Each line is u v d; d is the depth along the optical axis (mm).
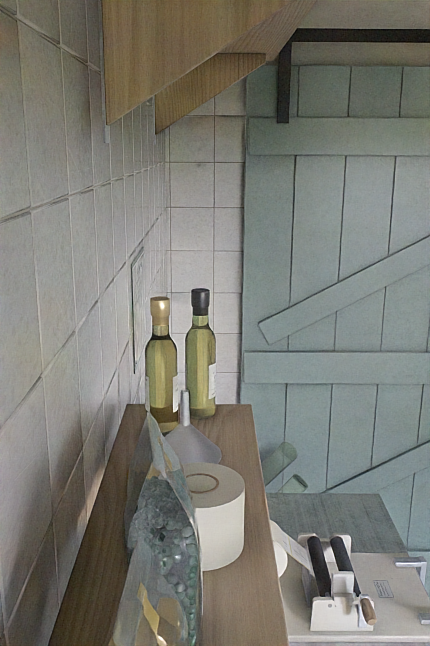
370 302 2270
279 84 2050
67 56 691
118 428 1091
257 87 2075
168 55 746
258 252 2220
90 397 832
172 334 2350
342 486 2448
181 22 736
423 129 2094
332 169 2145
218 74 1407
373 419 2391
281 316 2265
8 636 497
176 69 750
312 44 2087
